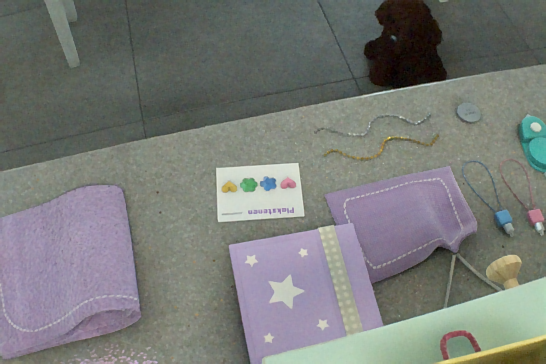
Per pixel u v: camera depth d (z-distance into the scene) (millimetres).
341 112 477
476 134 465
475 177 442
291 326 346
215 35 1821
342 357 202
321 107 479
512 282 239
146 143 462
